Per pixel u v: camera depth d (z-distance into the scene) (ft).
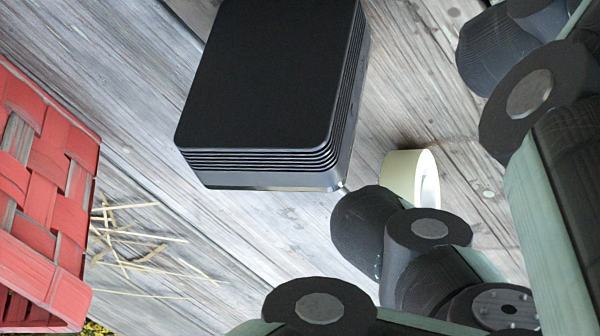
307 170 0.966
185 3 1.163
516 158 0.366
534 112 0.375
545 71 0.385
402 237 0.658
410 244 0.649
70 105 1.475
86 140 1.510
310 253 1.809
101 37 1.274
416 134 1.327
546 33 0.553
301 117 0.950
